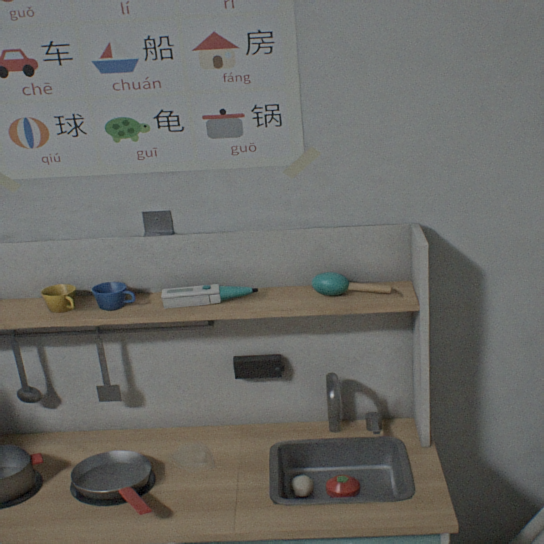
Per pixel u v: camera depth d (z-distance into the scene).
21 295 1.446
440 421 1.572
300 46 1.286
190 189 1.384
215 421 1.552
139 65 1.299
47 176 1.375
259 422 1.552
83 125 1.339
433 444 1.466
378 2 1.258
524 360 1.515
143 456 1.436
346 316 1.458
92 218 1.407
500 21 1.268
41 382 1.520
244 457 1.461
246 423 1.553
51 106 1.327
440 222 1.405
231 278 1.429
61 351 1.492
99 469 1.442
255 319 1.462
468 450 1.599
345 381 1.514
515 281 1.449
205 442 1.508
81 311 1.387
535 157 1.356
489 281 1.450
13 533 1.312
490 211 1.396
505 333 1.492
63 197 1.392
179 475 1.424
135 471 1.432
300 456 1.493
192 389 1.523
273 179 1.376
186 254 1.411
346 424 1.536
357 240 1.398
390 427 1.520
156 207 1.398
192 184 1.381
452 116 1.329
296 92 1.314
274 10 1.263
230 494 1.370
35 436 1.556
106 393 1.479
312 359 1.495
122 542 1.295
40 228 1.415
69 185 1.383
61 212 1.403
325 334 1.473
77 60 1.296
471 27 1.272
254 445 1.492
